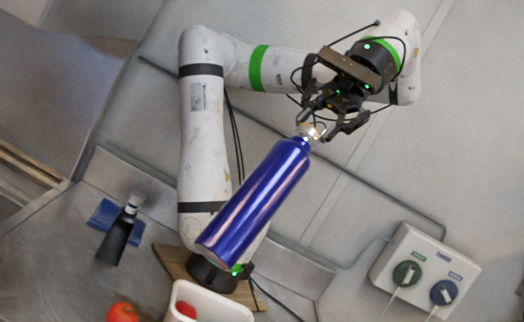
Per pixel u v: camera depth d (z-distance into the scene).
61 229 1.066
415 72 0.970
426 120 1.349
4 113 1.293
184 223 0.994
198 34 1.018
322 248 1.439
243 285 1.288
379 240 1.433
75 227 1.111
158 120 1.354
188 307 0.926
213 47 1.028
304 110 0.849
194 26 1.027
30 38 1.245
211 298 0.974
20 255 0.891
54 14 0.654
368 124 1.353
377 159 1.376
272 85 1.143
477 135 1.357
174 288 0.916
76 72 1.267
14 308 0.750
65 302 0.843
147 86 1.332
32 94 1.281
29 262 0.888
